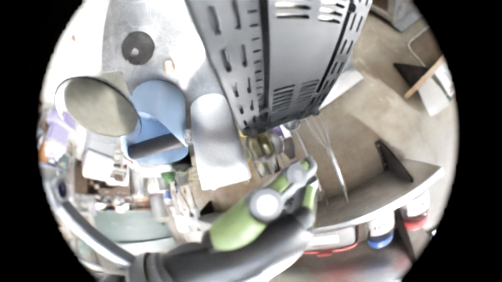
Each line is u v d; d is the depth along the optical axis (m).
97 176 0.487
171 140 0.202
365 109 0.314
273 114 0.156
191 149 0.589
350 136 0.360
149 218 2.209
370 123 0.299
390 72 0.204
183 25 0.127
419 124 0.119
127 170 1.308
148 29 0.100
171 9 0.091
